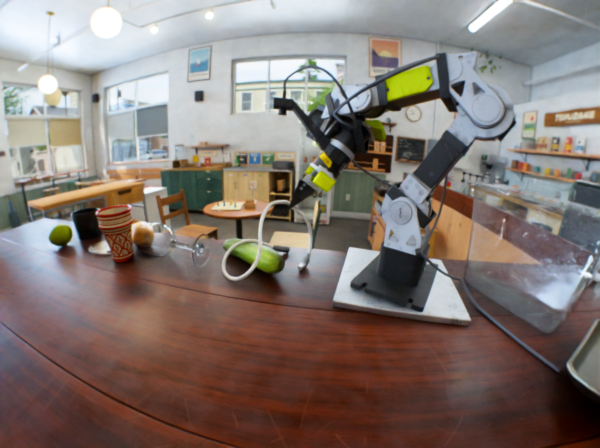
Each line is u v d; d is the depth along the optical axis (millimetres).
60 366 191
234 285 406
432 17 2497
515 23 1971
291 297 380
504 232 1073
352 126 371
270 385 221
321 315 337
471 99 244
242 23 3228
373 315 335
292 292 393
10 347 187
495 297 354
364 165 4206
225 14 2891
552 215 1941
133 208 2616
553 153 2140
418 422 171
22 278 335
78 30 2403
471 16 2188
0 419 110
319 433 170
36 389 153
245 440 161
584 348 169
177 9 2560
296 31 3563
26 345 199
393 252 377
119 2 2066
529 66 2913
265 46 3768
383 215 388
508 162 3364
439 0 2067
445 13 2310
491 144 3610
